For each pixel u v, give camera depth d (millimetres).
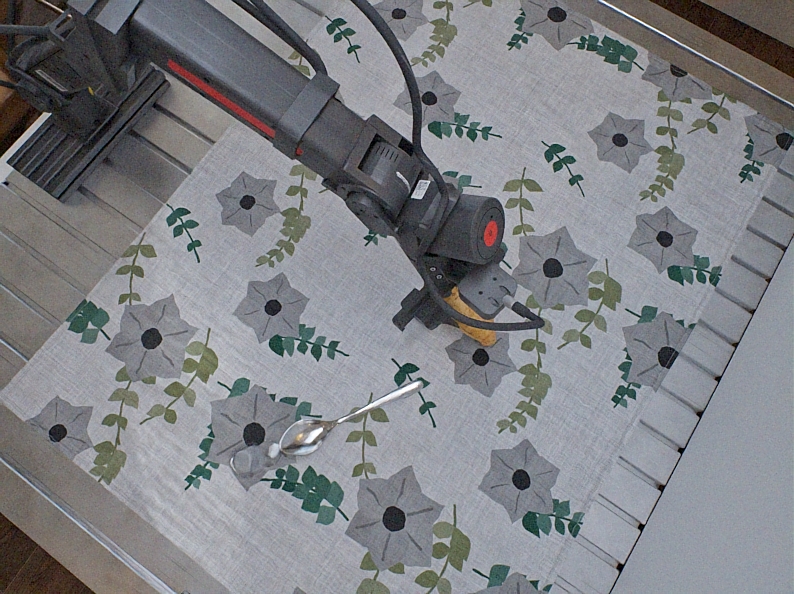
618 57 785
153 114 757
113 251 705
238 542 614
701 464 595
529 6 807
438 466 637
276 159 739
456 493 629
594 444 644
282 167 736
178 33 371
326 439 644
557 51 787
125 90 438
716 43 793
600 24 799
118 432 645
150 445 641
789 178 748
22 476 633
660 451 643
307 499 627
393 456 640
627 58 784
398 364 668
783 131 755
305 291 691
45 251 704
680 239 712
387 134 436
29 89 590
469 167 737
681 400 667
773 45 1878
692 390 662
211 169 735
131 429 646
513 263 702
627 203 725
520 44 789
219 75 383
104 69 407
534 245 709
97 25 348
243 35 391
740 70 782
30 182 730
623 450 644
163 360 667
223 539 615
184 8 373
